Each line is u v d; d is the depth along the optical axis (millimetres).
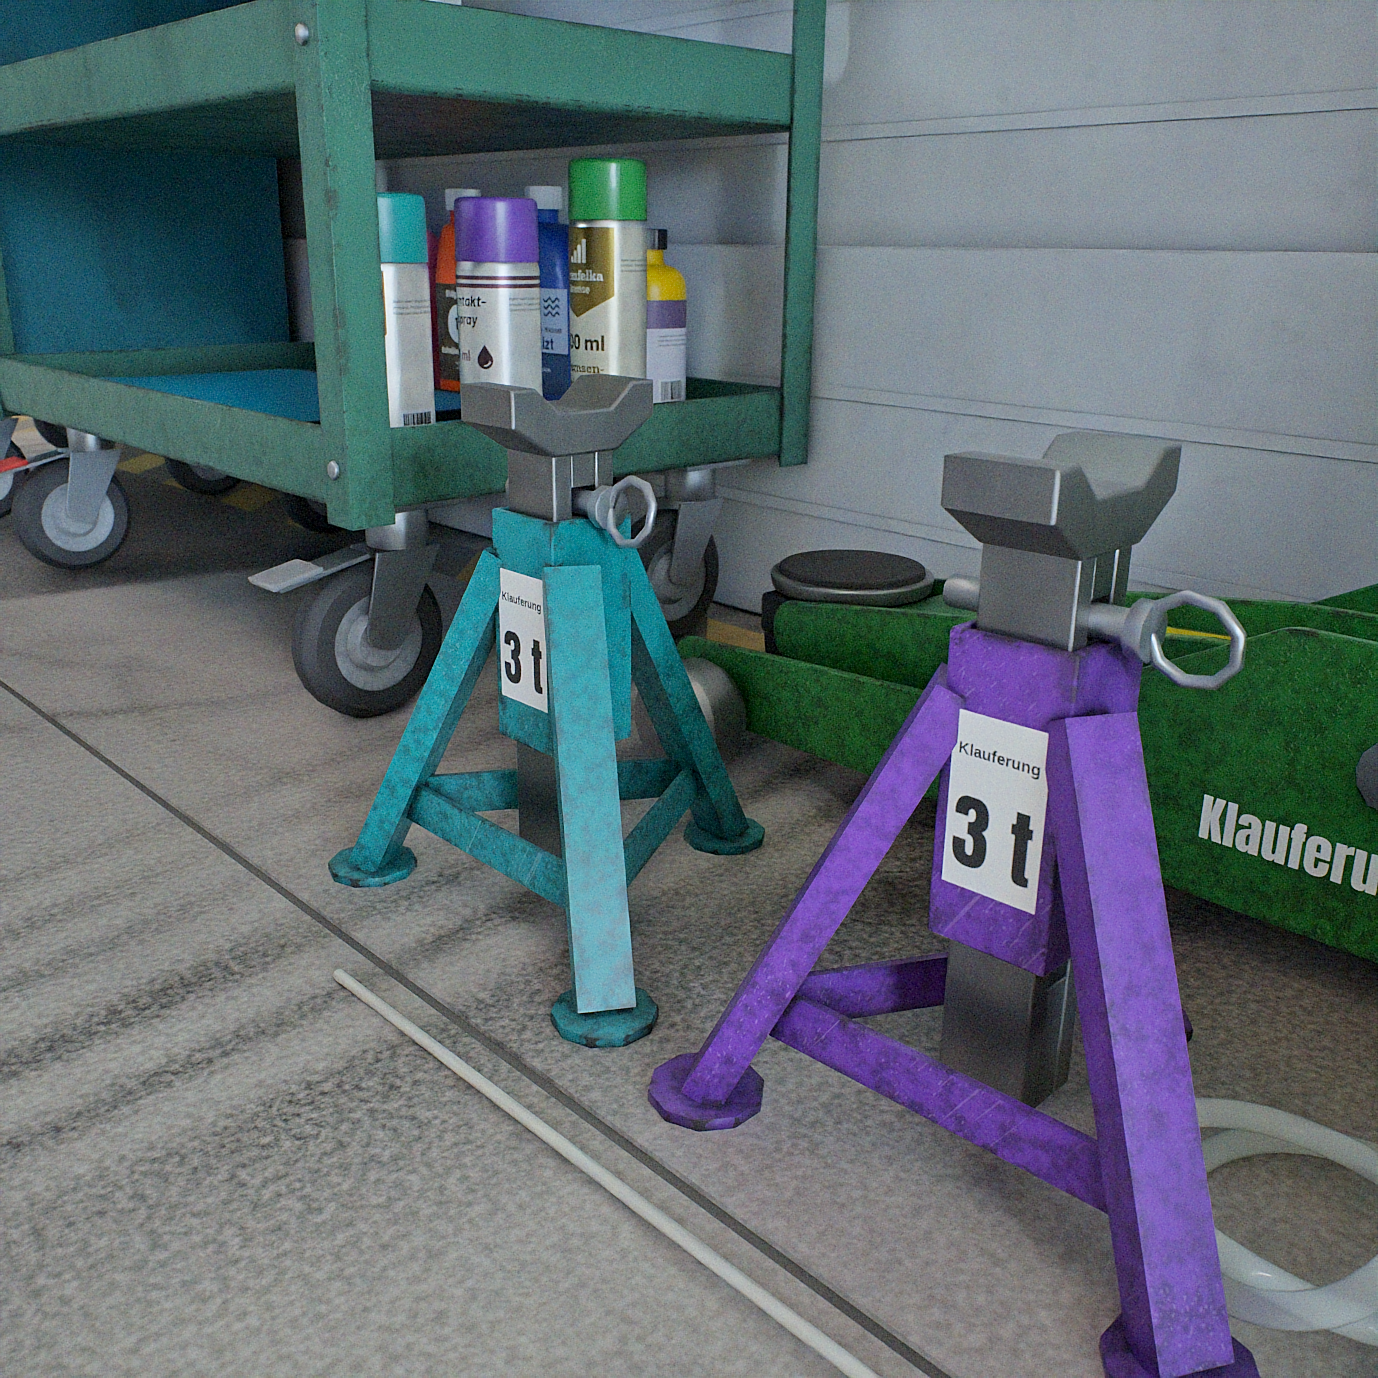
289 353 1670
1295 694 642
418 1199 520
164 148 1449
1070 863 457
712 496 1219
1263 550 942
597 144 1314
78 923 725
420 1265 486
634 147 1354
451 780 771
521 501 677
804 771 946
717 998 661
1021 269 1036
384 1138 555
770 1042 625
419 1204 517
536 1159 543
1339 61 863
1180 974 687
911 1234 505
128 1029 629
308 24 824
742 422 1155
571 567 658
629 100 993
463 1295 473
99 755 968
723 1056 560
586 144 1315
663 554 1211
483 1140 554
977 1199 523
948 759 498
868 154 1148
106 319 1707
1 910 738
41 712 1054
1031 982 502
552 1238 500
